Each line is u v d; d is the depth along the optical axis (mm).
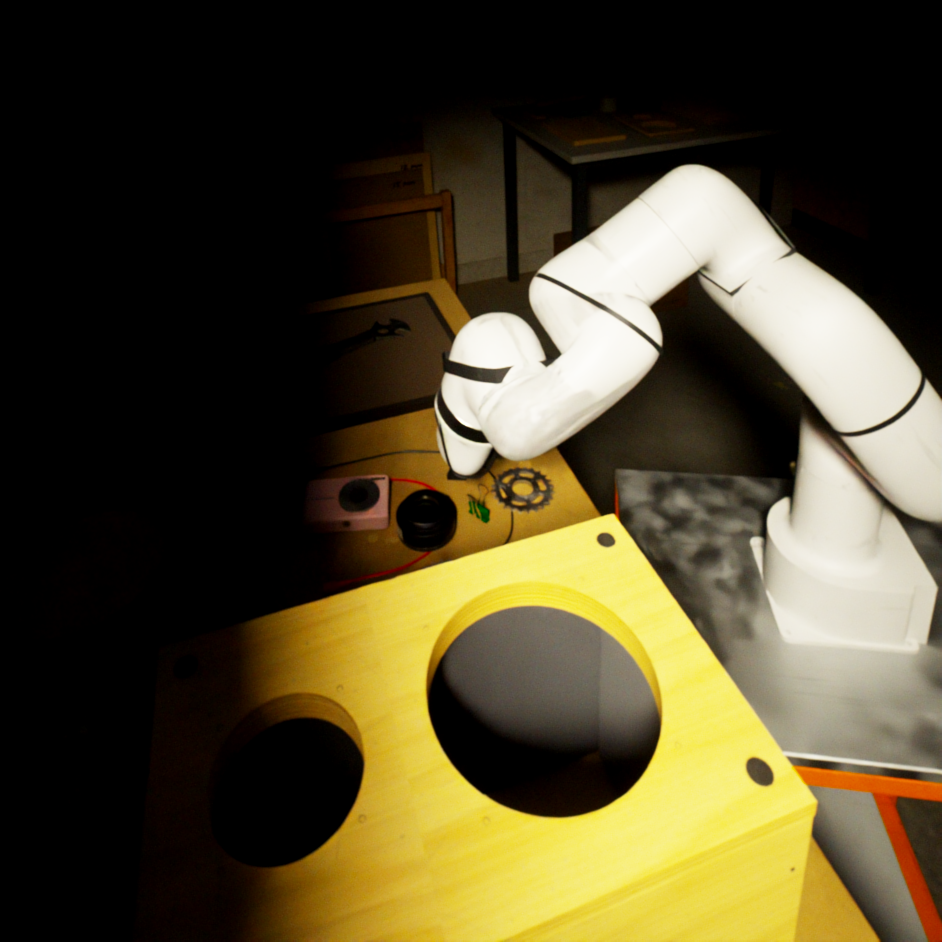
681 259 586
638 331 561
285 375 1005
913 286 2896
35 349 1162
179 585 726
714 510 896
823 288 539
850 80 3079
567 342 583
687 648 375
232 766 404
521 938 273
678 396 2313
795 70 3307
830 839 927
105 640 672
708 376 2405
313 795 428
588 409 570
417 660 377
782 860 312
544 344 2647
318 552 755
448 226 2816
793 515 757
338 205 2790
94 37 1979
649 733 408
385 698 359
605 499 1915
